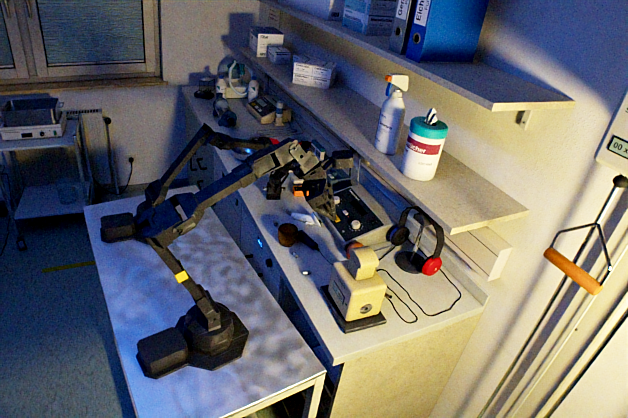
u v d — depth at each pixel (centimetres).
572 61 100.5
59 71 275.7
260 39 230.5
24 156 274.9
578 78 99.8
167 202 88.1
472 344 146.9
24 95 265.0
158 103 308.8
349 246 149.8
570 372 109.0
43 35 261.5
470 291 143.2
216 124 246.3
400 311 133.0
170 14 279.7
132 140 314.7
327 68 190.3
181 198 88.1
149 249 139.9
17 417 169.3
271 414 187.7
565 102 99.1
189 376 100.6
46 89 265.9
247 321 118.5
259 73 301.9
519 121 118.2
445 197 119.1
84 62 280.5
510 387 132.0
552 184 110.8
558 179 108.9
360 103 182.9
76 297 232.7
